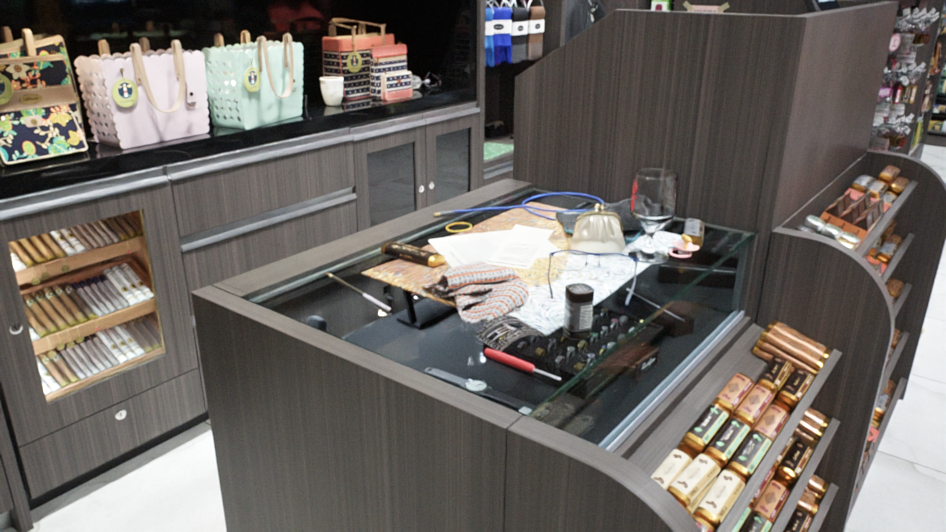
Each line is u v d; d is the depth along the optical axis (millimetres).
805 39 1314
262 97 2313
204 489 2173
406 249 1269
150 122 2075
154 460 2299
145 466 2271
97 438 2107
